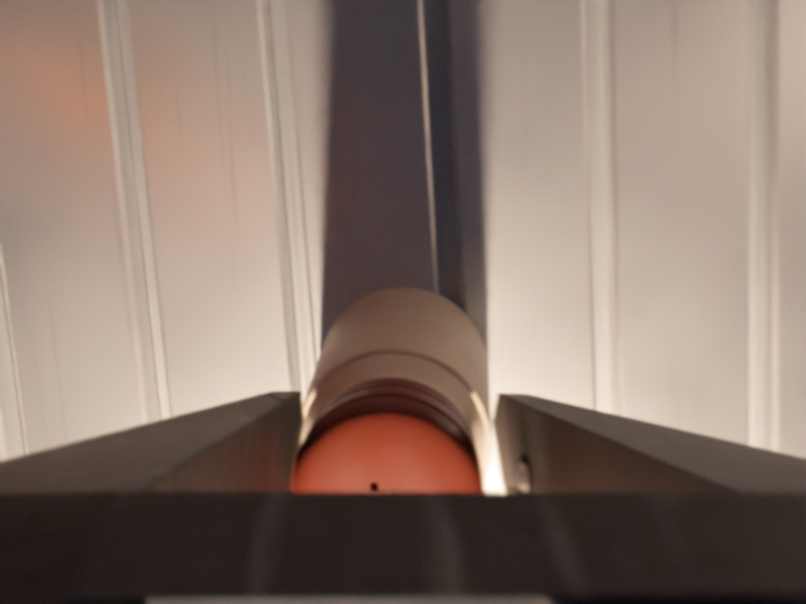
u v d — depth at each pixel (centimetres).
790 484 5.0
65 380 23.1
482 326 22.5
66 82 21.9
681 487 5.6
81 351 22.9
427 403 12.0
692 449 6.7
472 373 15.6
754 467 5.8
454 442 11.9
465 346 17.5
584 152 21.8
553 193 21.9
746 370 22.5
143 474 5.0
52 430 23.3
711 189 21.8
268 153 22.0
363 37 21.5
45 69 21.8
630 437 7.5
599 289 23.5
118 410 23.1
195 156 22.0
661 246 22.1
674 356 22.5
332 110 21.8
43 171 22.2
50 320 22.8
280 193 22.7
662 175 21.8
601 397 23.9
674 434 7.9
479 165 21.9
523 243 22.2
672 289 22.2
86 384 23.1
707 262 22.1
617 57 21.4
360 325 17.6
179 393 23.0
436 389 13.4
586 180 21.9
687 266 22.1
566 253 22.2
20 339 22.9
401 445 11.7
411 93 21.7
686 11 21.2
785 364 22.4
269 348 22.8
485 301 22.4
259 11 21.5
